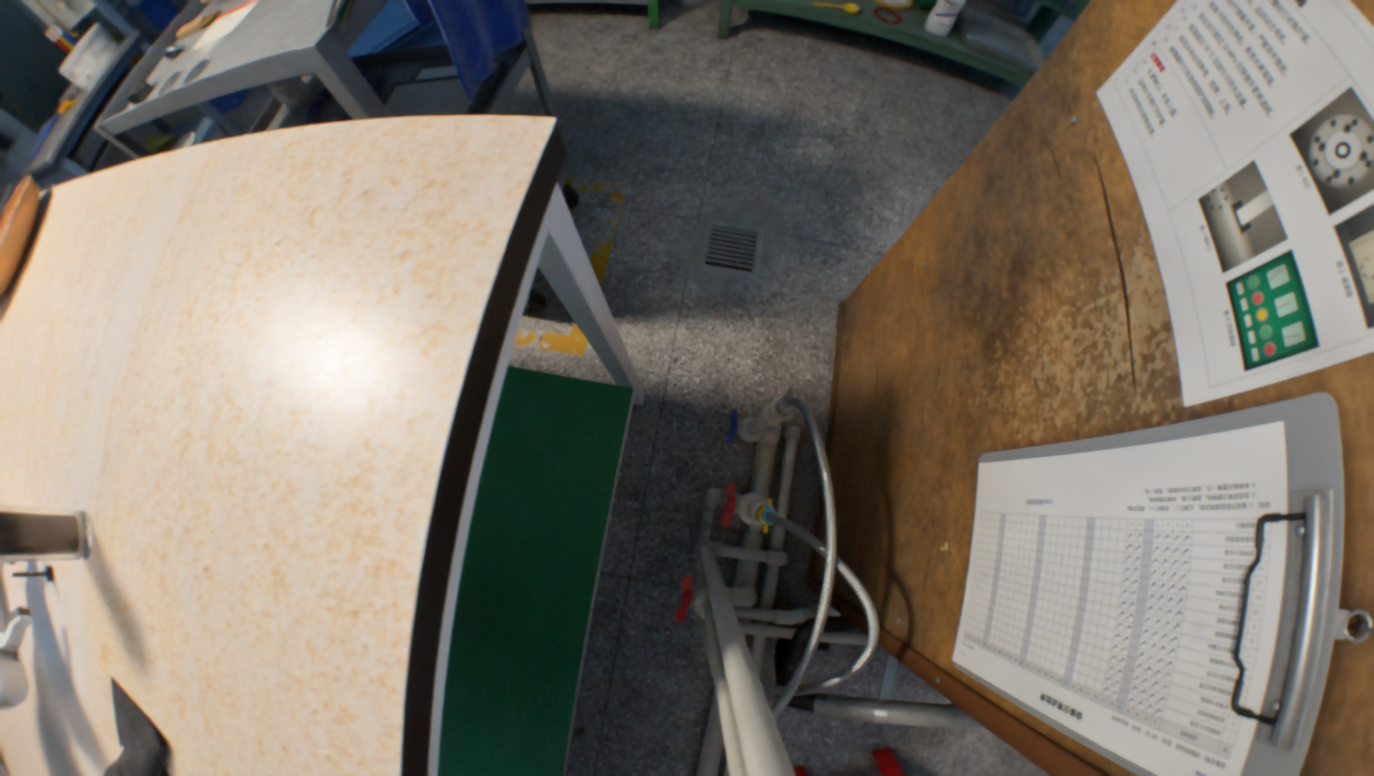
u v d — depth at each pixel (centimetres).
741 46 138.0
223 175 23.8
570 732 70.9
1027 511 31.3
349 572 17.8
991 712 28.4
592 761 86.2
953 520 44.4
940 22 112.8
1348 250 7.1
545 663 72.1
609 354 62.2
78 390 19.3
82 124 39.3
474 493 25.1
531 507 78.9
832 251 117.7
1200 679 11.8
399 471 19.0
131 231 23.1
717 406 107.1
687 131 127.0
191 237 22.5
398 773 15.3
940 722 51.3
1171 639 14.8
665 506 101.4
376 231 22.1
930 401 55.0
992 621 31.7
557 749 67.9
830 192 122.5
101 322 20.9
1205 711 10.6
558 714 69.8
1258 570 10.7
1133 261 23.9
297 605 17.2
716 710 85.8
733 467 103.8
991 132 44.4
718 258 116.4
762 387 108.4
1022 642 27.3
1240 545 12.2
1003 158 42.1
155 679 14.7
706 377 108.8
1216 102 14.1
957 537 42.8
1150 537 18.7
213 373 20.0
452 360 20.4
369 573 17.8
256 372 20.1
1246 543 11.9
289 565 17.6
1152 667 15.3
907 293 67.1
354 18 31.3
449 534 20.7
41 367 19.7
